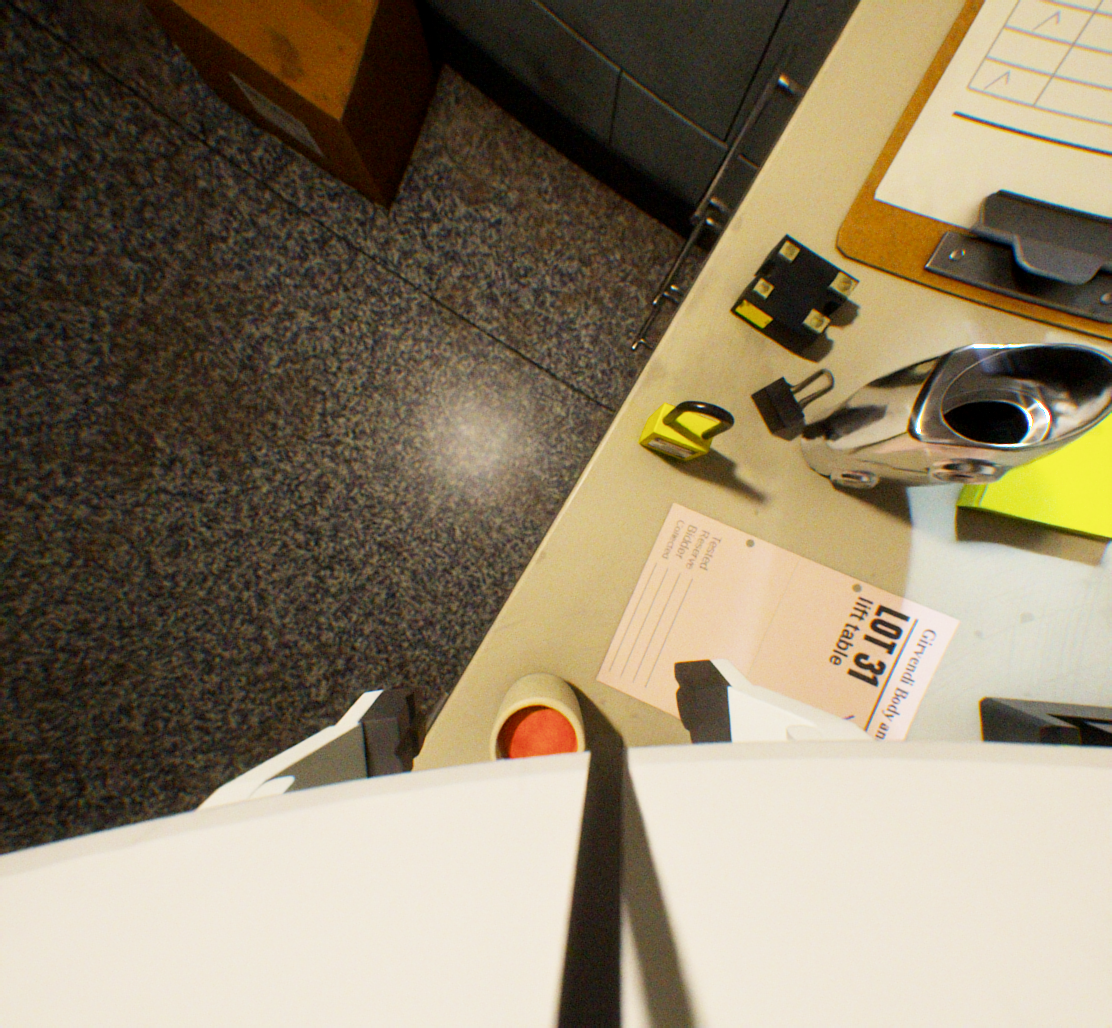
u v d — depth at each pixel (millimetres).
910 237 308
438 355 1051
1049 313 311
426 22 979
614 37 787
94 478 1055
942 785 64
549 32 844
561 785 66
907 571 319
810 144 309
